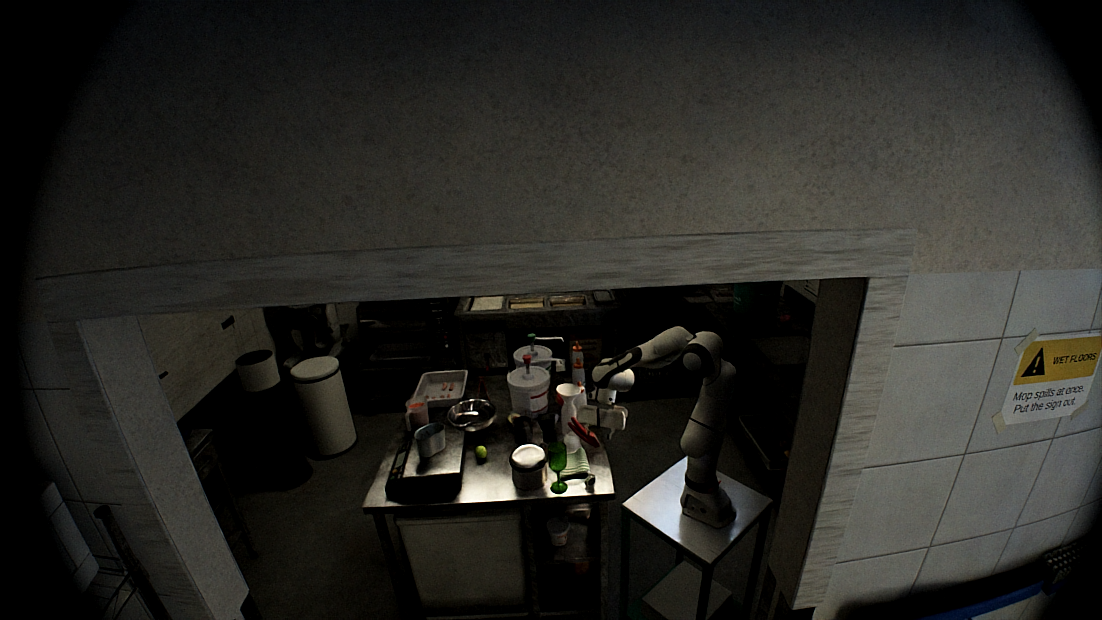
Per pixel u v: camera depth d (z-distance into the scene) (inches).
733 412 147.02
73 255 20.35
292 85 18.70
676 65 19.44
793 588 31.82
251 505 124.84
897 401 26.35
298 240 21.04
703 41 19.14
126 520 26.30
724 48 19.28
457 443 85.60
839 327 25.95
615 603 97.83
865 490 28.66
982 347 25.47
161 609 26.90
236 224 20.56
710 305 152.98
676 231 22.00
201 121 18.86
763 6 18.73
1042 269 23.94
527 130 20.03
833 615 33.11
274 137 19.38
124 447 24.13
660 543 112.08
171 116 18.66
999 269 23.75
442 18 18.25
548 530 84.51
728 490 78.89
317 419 139.77
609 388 75.78
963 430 27.58
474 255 21.57
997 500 30.27
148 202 19.86
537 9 18.36
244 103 18.78
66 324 21.33
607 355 187.72
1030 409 27.47
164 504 26.69
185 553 27.93
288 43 18.10
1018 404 27.21
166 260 20.87
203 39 17.69
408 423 97.53
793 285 151.01
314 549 111.52
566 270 22.10
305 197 20.38
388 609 96.95
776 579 34.49
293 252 21.21
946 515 30.25
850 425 26.41
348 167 20.07
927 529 30.57
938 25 19.19
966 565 32.60
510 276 22.03
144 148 19.00
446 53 18.74
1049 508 31.41
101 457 24.29
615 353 161.48
